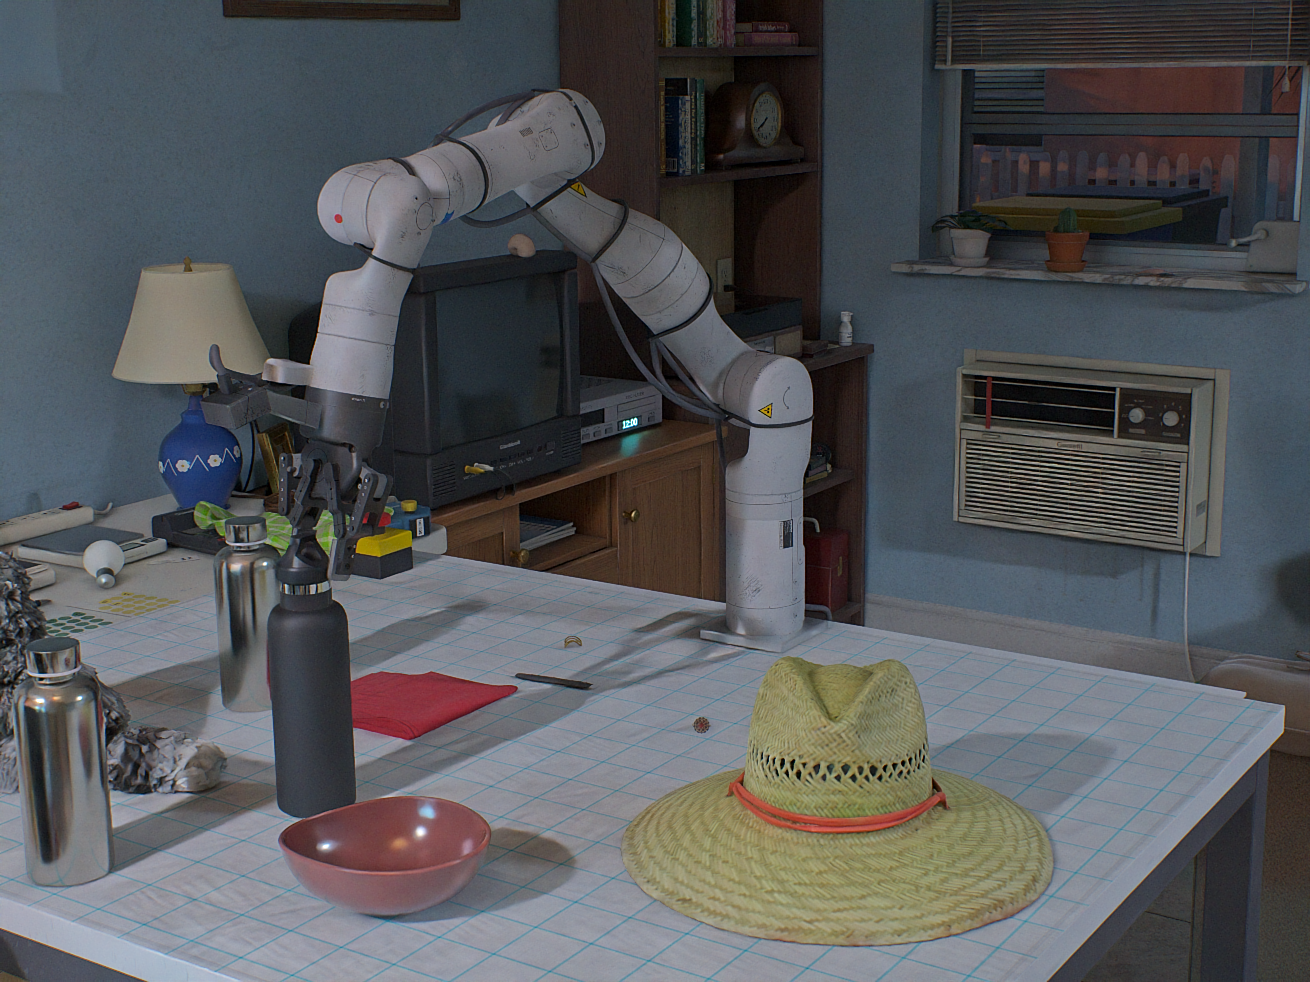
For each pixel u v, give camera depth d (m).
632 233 2.042
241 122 3.554
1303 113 4.315
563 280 3.693
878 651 2.210
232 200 3.557
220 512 3.099
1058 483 4.561
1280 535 4.407
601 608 2.396
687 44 4.367
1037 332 4.645
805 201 4.889
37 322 3.219
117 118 3.312
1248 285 4.238
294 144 3.675
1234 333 4.377
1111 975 3.166
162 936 1.511
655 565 4.097
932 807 1.629
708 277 2.123
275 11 3.560
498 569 2.596
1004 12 4.579
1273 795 2.693
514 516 3.645
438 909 1.552
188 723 1.997
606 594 2.458
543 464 3.691
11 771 1.806
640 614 2.368
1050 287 4.605
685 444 4.096
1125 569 4.636
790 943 1.485
